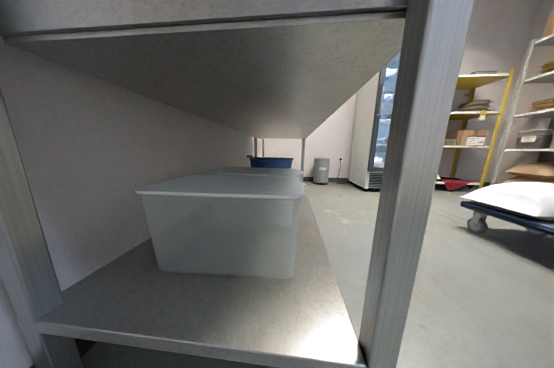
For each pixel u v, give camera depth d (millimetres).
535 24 2117
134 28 209
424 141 161
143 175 565
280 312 295
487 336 464
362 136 2225
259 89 390
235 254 458
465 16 139
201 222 657
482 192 1039
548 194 817
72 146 380
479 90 2342
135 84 371
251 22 194
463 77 1974
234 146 1446
